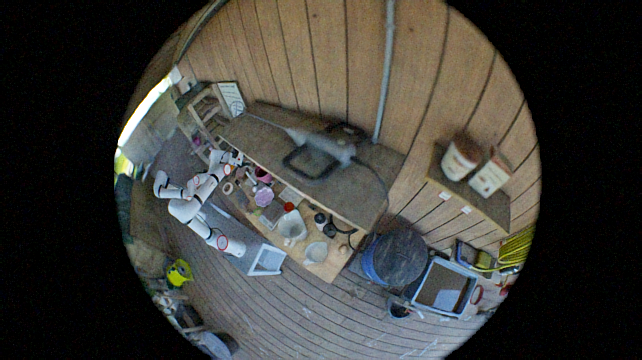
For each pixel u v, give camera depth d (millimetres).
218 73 853
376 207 482
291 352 942
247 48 521
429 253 995
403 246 831
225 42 516
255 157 630
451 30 131
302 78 563
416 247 816
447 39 162
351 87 485
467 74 199
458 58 184
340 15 258
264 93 790
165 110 3134
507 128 187
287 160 500
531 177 150
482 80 173
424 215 793
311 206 1084
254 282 1504
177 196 791
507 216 251
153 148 3235
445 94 295
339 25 293
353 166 569
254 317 1225
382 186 483
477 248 618
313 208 1071
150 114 2464
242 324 1132
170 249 1611
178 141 3426
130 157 2036
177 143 3385
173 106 3431
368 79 421
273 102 818
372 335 1062
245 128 753
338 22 284
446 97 299
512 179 244
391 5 158
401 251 816
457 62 195
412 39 228
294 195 1146
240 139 709
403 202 834
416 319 1077
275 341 1035
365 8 207
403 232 882
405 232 880
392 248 836
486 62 124
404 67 316
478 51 120
